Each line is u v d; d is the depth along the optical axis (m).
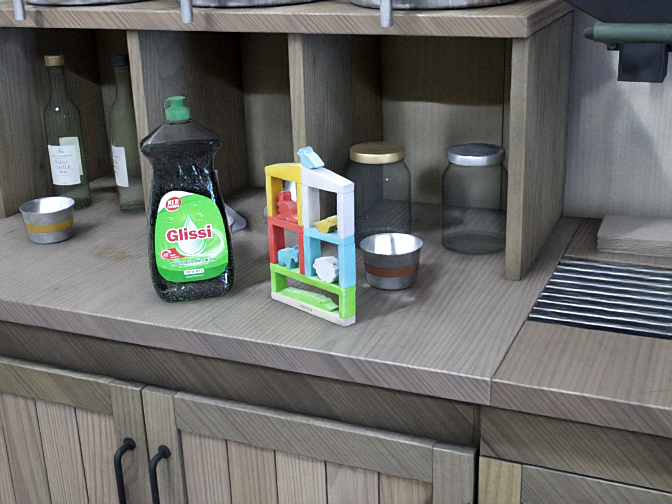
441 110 1.594
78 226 1.598
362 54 1.525
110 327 1.245
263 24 1.314
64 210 1.509
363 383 1.113
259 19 1.314
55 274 1.390
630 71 1.128
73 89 1.781
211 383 1.286
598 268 1.354
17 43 1.633
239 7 1.371
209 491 1.335
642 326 1.170
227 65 1.670
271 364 1.158
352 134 1.523
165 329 1.208
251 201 1.699
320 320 1.204
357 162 1.556
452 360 1.087
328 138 1.437
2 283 1.363
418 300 1.253
